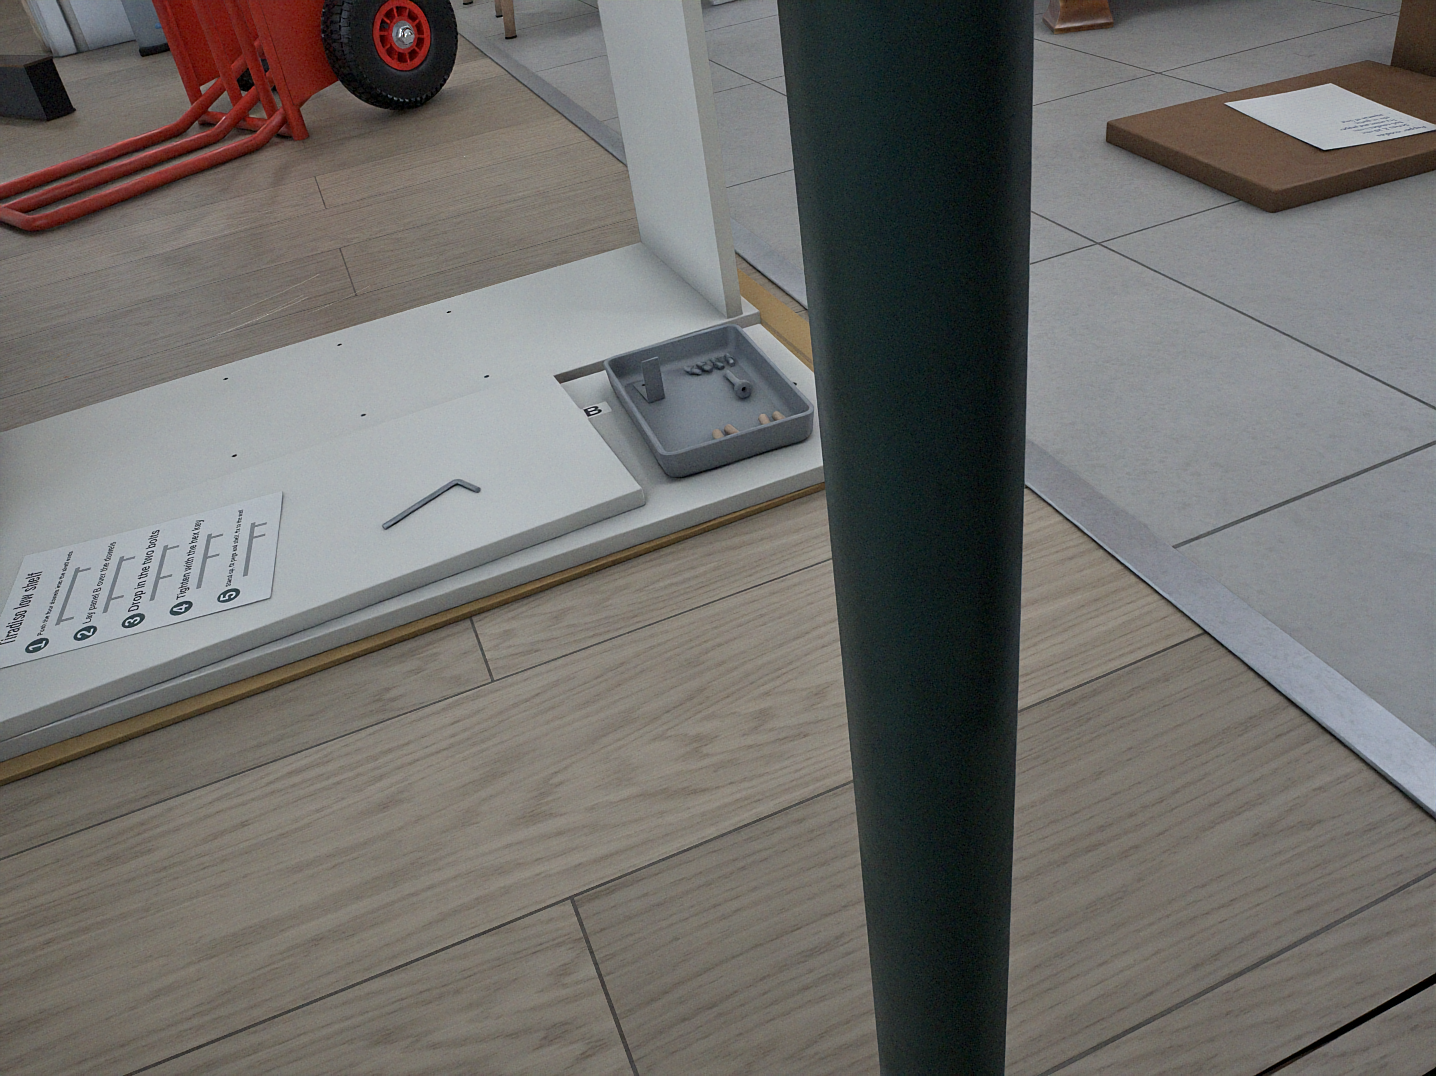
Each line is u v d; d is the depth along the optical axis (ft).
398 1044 1.796
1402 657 2.159
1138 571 2.456
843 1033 1.710
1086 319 3.445
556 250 4.532
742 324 3.645
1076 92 5.283
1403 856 1.811
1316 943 1.713
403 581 2.646
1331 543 2.457
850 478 0.326
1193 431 2.879
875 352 0.296
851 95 0.259
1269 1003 1.648
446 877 2.057
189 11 7.117
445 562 2.667
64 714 2.455
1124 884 1.849
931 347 0.291
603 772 2.215
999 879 0.432
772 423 2.880
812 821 2.046
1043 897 1.851
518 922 1.956
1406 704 2.064
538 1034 1.778
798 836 2.024
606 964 1.865
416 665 2.557
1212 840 1.892
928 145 0.260
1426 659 2.146
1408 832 1.846
